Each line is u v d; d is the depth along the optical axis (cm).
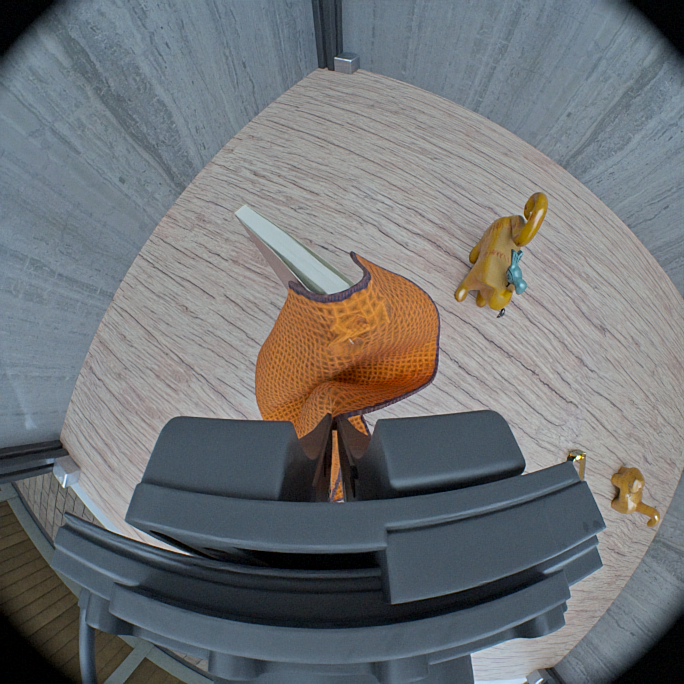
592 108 21.3
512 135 36.6
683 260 26.0
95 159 19.2
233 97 30.8
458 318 31.7
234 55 24.5
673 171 17.1
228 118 33.3
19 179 11.6
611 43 9.9
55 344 25.3
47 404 26.1
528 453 28.8
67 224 20.3
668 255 28.9
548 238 33.2
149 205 31.2
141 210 30.4
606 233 33.4
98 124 16.6
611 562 23.9
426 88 37.9
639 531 24.3
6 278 14.8
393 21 26.3
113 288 32.6
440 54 29.3
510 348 31.0
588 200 34.5
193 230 34.4
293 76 37.1
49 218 17.5
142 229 32.5
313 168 35.4
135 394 31.1
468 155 35.6
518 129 35.0
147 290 33.3
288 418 29.9
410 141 36.0
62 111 11.6
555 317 31.4
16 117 7.4
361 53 35.8
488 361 30.8
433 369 24.7
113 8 7.1
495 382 30.4
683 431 26.8
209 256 33.7
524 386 30.2
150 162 26.8
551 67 20.2
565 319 31.3
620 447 27.9
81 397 31.1
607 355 30.3
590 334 30.9
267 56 29.0
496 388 30.3
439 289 32.3
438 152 35.6
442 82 34.9
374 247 33.2
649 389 29.0
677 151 14.1
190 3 12.9
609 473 27.3
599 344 30.6
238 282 33.0
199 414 30.6
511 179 34.8
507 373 30.5
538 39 17.3
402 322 16.4
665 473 25.8
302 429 22.2
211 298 32.8
